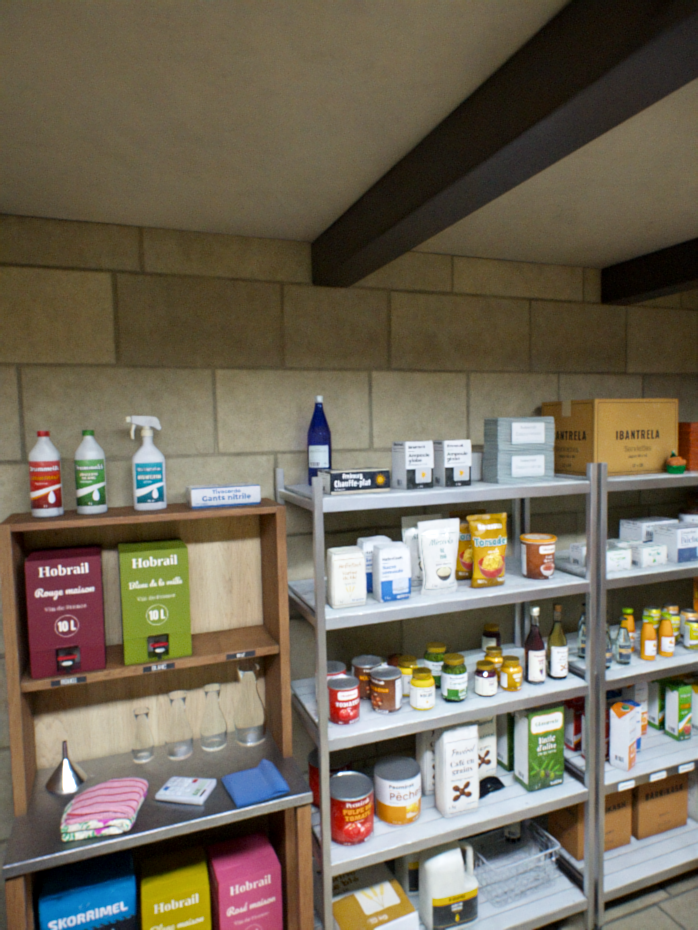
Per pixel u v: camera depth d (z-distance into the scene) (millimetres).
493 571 2039
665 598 2871
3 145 1388
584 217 1959
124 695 2010
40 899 1723
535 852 2443
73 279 1900
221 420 2087
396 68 1117
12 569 1658
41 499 1754
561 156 1148
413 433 2351
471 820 2019
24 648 1795
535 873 2330
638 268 2433
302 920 1816
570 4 937
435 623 2433
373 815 1959
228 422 2095
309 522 2221
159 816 1685
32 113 1250
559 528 2628
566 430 2357
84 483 1794
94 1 927
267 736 2108
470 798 2049
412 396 2341
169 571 1841
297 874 1824
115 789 1722
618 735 2294
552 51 979
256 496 1963
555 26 970
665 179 1661
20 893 1536
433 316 2354
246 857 1968
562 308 2568
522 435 2068
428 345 2353
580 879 2312
